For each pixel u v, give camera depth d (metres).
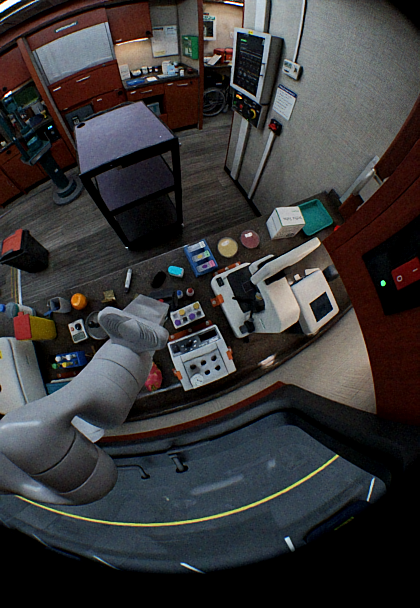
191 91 1.989
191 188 2.100
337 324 0.550
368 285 0.132
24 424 0.060
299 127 0.894
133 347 0.208
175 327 0.640
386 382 0.083
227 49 1.733
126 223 1.741
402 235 0.079
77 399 0.108
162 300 0.421
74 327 0.693
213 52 1.873
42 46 0.907
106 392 0.136
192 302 0.732
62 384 0.520
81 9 0.660
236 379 0.584
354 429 0.091
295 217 0.707
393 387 0.068
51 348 0.673
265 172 1.469
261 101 0.993
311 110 0.734
